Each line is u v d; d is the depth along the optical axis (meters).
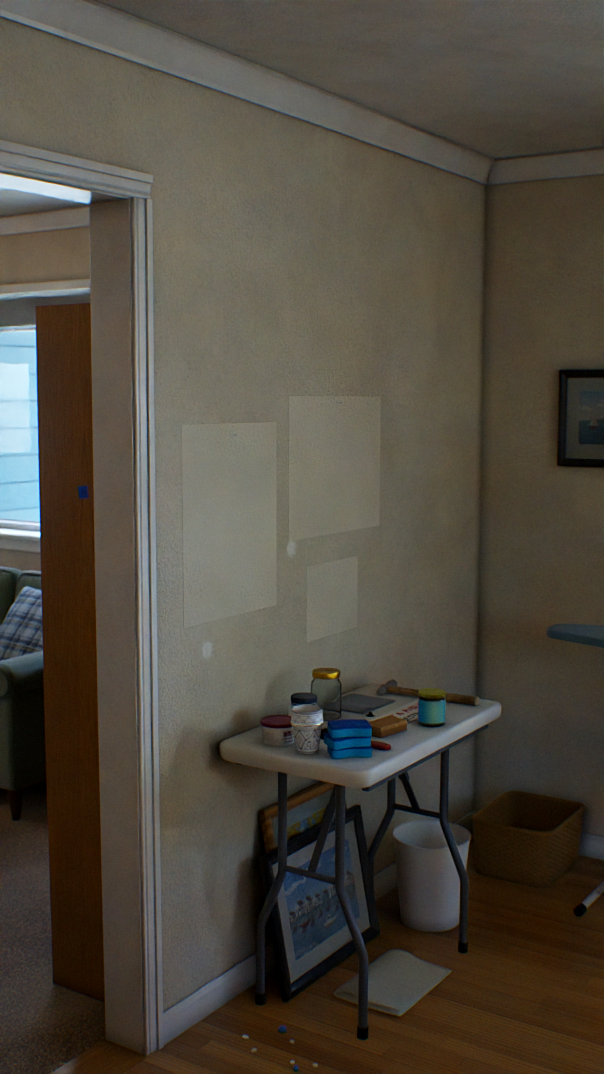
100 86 2.577
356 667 3.669
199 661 3.012
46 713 3.197
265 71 2.973
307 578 3.403
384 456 3.725
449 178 3.964
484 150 3.969
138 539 2.772
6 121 2.364
